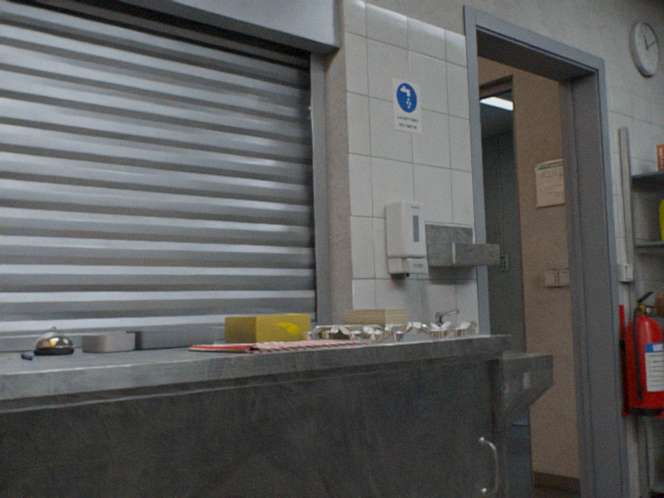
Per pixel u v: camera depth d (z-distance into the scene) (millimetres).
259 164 2331
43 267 1849
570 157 3564
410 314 2516
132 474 1261
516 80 4308
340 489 1589
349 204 2378
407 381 1750
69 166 1927
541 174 4148
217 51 2292
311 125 2522
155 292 2038
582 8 3458
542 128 4166
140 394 1275
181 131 2166
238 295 2211
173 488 1309
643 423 3440
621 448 3355
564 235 4041
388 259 2455
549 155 4127
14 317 1783
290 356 1463
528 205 4222
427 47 2686
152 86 2124
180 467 1322
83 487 1204
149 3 2038
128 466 1258
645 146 3752
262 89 2384
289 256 2357
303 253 2397
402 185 2541
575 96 3566
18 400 1142
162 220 2087
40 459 1163
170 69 2168
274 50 2441
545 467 4087
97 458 1223
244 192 2284
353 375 1639
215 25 2211
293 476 1510
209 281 2157
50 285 1853
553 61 3319
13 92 1857
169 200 2102
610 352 3393
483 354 1901
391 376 1716
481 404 1924
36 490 1155
